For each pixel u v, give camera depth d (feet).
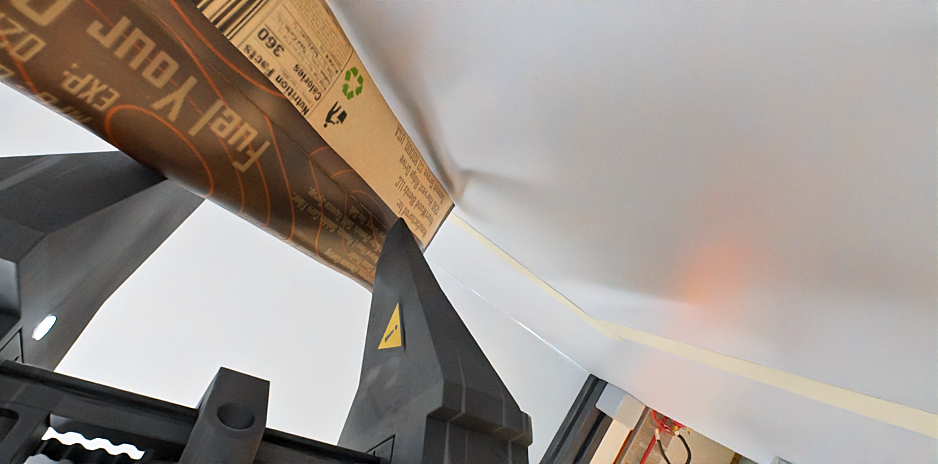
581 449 1.859
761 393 0.628
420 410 0.312
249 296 1.578
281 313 1.609
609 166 0.330
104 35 0.231
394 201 0.516
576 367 1.975
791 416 0.641
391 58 0.387
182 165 0.299
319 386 1.643
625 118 0.270
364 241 0.503
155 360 1.486
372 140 0.434
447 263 1.519
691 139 0.251
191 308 1.522
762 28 0.172
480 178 0.528
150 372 1.481
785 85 0.188
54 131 1.416
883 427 0.466
